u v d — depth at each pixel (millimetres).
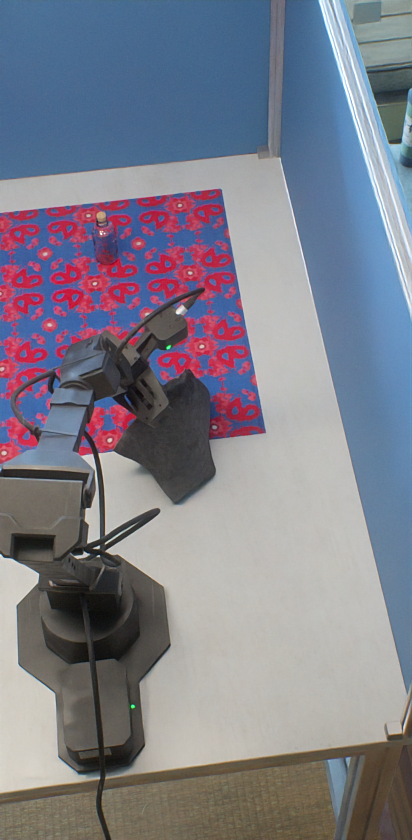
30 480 1199
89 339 1451
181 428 1658
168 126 2056
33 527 1184
